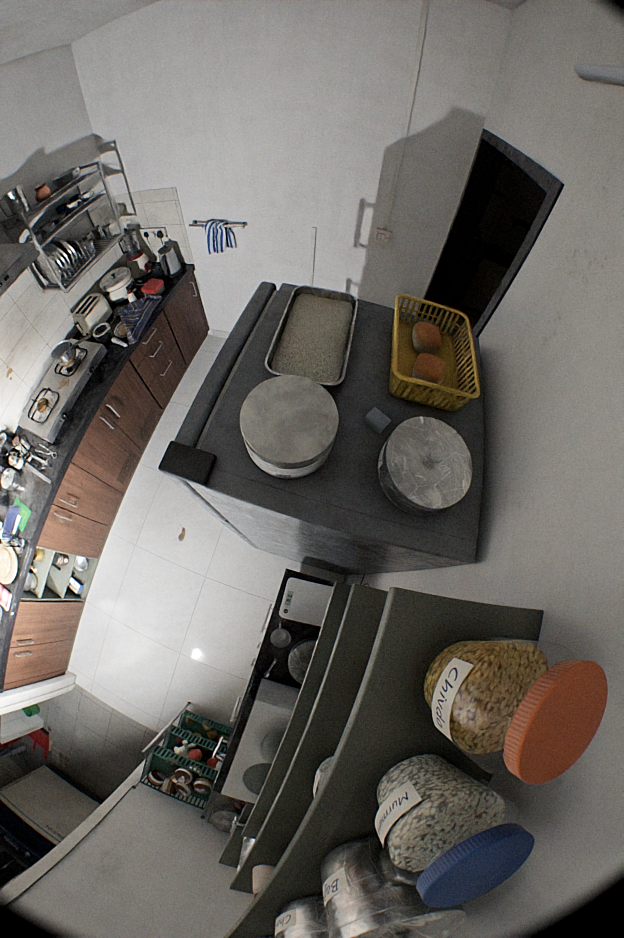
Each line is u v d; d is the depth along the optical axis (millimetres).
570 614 242
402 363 675
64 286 1305
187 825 617
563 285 380
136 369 1890
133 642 1717
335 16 411
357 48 558
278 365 655
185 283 2095
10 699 847
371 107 836
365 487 556
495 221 2265
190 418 615
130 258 1849
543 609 297
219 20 449
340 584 764
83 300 1740
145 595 1871
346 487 556
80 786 1017
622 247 208
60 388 1472
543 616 290
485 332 752
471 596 502
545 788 107
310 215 1513
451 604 309
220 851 495
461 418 620
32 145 725
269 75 761
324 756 388
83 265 1378
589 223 273
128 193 1514
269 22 472
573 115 193
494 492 550
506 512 484
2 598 1030
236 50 627
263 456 489
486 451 631
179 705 1543
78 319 1606
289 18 446
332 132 1013
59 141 866
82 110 835
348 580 1844
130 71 674
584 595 232
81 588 1766
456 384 645
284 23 475
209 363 2685
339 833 172
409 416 619
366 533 521
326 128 999
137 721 1447
